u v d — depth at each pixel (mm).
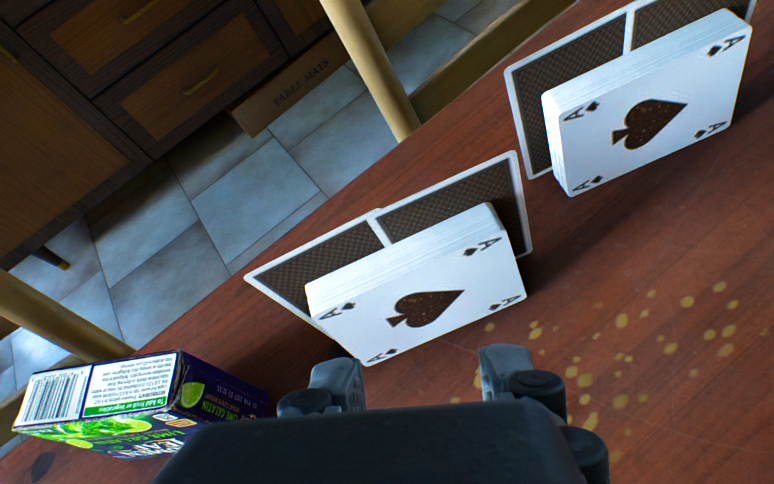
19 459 316
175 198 1657
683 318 230
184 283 1436
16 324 488
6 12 1152
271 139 1651
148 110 1439
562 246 269
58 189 1430
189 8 1348
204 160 1714
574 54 231
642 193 269
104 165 1460
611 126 248
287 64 1630
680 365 220
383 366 267
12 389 1443
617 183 277
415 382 256
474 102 347
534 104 248
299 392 126
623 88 232
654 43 236
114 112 1395
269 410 276
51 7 1191
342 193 344
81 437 239
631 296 243
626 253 255
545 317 251
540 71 232
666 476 201
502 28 589
